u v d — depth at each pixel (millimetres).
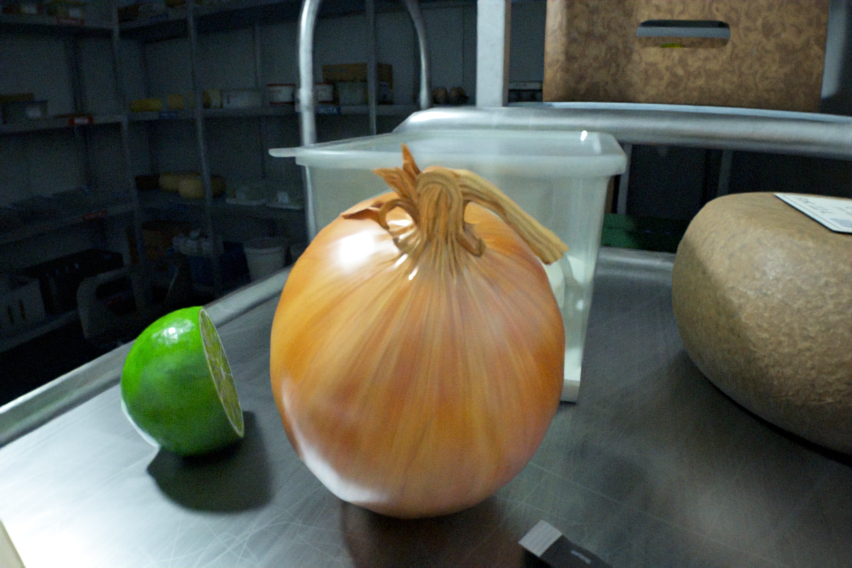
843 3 643
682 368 240
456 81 2141
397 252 120
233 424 173
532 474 173
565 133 396
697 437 188
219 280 2391
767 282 177
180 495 162
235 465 177
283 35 2427
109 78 2644
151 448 184
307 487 167
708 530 145
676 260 247
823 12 435
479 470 119
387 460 115
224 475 172
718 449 181
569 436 192
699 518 150
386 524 152
